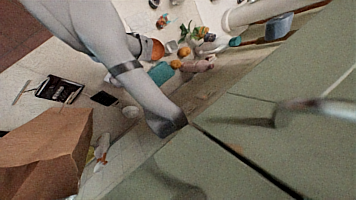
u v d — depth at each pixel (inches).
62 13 3.25
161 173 3.32
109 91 20.32
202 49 22.83
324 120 2.22
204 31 19.66
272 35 18.51
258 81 3.81
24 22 30.04
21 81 14.16
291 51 3.97
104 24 3.76
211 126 3.54
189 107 20.35
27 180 12.66
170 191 2.82
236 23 24.50
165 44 19.18
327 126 2.13
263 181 2.07
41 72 14.63
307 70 3.15
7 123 15.61
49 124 13.14
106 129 24.28
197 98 21.61
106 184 18.36
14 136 9.94
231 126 3.18
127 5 15.39
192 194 2.07
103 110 21.66
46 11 3.09
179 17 19.63
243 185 2.18
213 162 2.76
